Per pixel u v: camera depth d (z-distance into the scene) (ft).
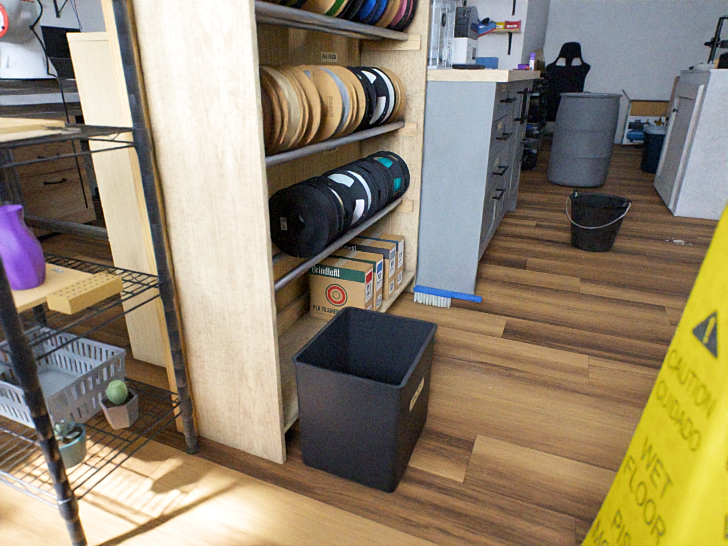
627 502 2.170
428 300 6.616
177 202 3.332
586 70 18.876
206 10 2.737
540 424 4.334
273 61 4.356
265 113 3.183
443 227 6.572
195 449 3.992
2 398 3.473
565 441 4.136
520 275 7.515
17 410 3.464
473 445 4.087
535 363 5.243
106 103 4.169
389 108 5.235
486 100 5.795
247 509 3.481
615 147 20.470
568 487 3.677
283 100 3.308
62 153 8.963
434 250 6.743
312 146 3.999
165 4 2.826
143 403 4.585
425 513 3.455
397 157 6.119
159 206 3.373
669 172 11.954
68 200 9.216
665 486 1.884
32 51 4.758
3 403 3.494
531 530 3.330
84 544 3.087
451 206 6.425
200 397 3.986
